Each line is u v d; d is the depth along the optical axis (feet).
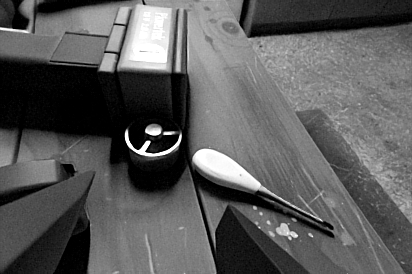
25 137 0.858
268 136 0.987
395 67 6.932
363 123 5.538
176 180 0.823
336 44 7.362
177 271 0.670
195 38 1.334
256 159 0.913
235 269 0.224
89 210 0.738
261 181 0.861
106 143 0.878
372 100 6.036
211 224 0.753
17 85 0.859
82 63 0.823
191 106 1.035
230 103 1.073
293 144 0.977
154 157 0.761
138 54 0.780
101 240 0.695
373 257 0.760
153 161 0.780
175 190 0.802
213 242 0.728
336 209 0.834
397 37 7.875
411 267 3.847
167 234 0.721
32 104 0.942
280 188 0.850
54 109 0.940
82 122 0.920
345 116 5.613
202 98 1.071
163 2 1.508
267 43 7.037
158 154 0.758
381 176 4.752
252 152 0.930
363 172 4.744
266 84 1.178
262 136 0.983
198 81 1.134
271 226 0.772
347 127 5.414
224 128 0.985
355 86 6.294
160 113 0.856
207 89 1.109
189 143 0.921
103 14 1.348
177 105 0.832
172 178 0.826
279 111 1.079
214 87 1.123
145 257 0.681
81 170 0.808
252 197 0.821
